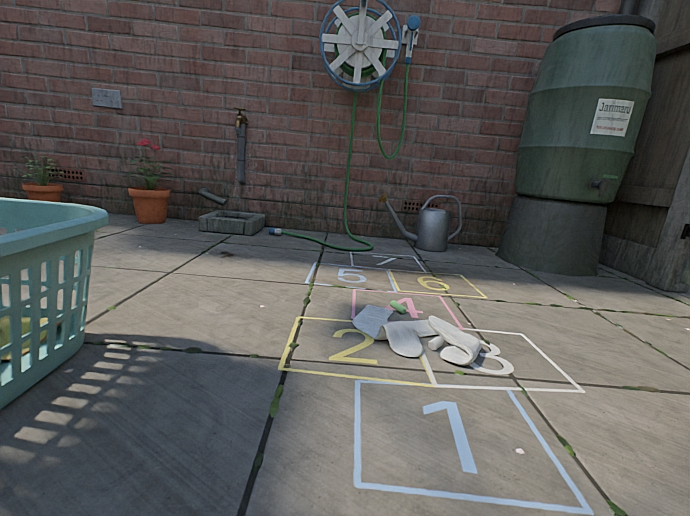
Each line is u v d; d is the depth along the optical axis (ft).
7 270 1.576
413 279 4.349
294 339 2.646
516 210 5.693
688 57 4.988
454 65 5.974
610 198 5.087
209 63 5.993
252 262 4.425
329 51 5.718
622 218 5.868
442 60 5.958
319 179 6.468
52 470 1.437
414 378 2.278
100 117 6.222
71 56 5.979
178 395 1.928
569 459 1.734
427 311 3.393
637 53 4.518
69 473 1.430
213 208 6.616
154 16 5.828
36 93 6.127
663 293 4.736
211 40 5.907
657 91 5.423
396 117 6.196
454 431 1.841
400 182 6.467
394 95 6.106
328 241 5.983
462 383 2.274
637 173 5.656
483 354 2.662
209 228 5.791
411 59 5.955
